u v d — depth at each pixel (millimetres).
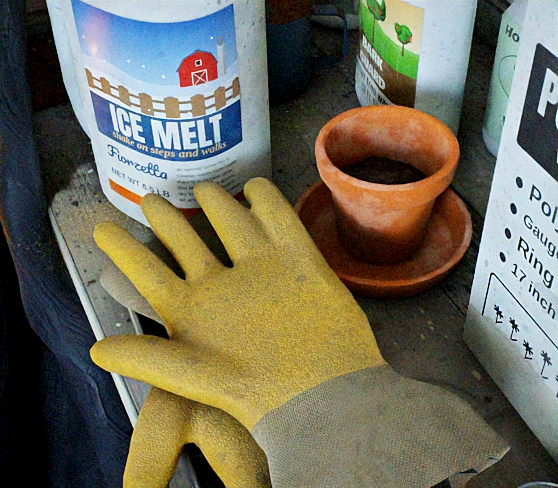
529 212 436
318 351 448
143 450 444
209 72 527
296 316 469
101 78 551
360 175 577
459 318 567
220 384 437
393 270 591
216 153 571
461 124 719
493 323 507
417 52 616
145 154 574
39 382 925
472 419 428
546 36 381
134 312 534
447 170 535
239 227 521
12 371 837
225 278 494
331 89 761
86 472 974
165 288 493
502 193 455
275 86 734
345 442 414
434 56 618
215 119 552
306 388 434
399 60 632
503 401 519
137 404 523
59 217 647
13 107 619
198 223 557
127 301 526
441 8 593
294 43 714
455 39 613
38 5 828
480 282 507
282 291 481
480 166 679
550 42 380
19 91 625
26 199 634
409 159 596
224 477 438
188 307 479
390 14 620
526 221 441
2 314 781
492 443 418
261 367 442
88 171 686
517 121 422
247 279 491
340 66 787
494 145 675
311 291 482
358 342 458
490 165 680
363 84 708
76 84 661
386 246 575
